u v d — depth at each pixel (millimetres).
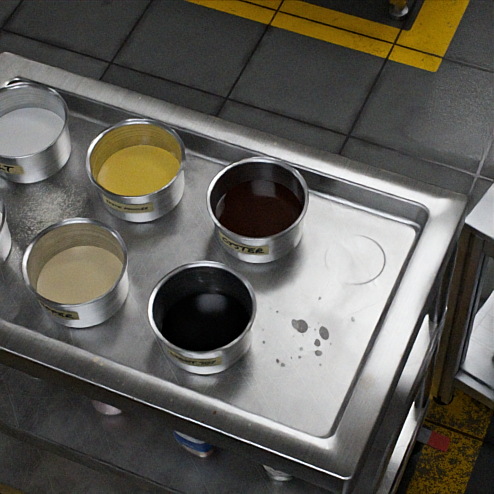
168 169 1668
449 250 1573
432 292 1545
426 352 1836
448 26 2852
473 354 2208
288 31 2863
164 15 2907
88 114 1748
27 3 2947
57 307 1515
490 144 2656
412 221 1628
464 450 2266
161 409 1456
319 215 1643
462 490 2223
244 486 1731
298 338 1540
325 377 1509
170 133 1642
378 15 2880
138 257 1617
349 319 1553
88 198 1674
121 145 1682
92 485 2076
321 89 2761
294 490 1724
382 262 1598
